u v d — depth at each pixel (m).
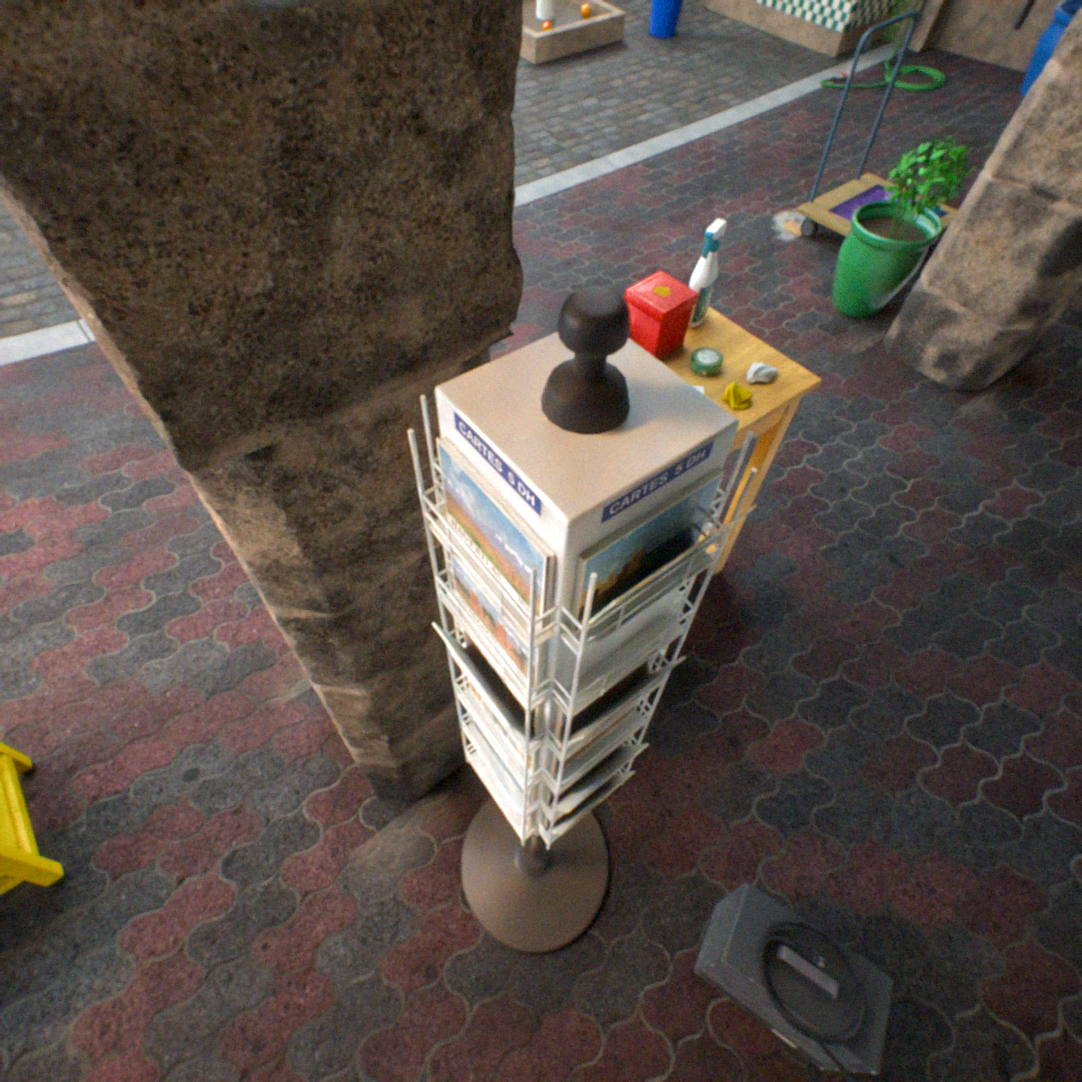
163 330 0.591
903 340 3.065
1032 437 2.818
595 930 1.667
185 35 0.485
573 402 0.459
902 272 3.079
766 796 1.880
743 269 3.578
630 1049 1.539
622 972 1.619
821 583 2.334
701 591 0.629
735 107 4.824
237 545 0.896
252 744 1.921
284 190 0.580
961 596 2.321
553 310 3.306
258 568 0.934
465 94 0.625
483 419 0.477
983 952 1.691
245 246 0.586
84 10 0.450
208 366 0.639
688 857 1.775
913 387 3.005
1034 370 3.087
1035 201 2.497
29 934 1.654
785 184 4.157
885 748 1.979
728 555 2.396
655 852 1.778
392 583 1.065
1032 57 4.763
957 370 2.951
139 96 0.488
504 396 0.493
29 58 0.448
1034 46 5.015
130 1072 1.509
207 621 2.162
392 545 0.994
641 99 4.884
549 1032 1.549
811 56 5.383
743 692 2.068
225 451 0.707
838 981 1.375
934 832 1.848
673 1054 1.539
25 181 0.483
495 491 0.491
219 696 2.007
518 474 0.447
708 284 1.692
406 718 1.469
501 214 0.736
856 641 2.197
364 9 0.537
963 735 2.018
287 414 0.724
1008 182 2.534
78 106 0.473
